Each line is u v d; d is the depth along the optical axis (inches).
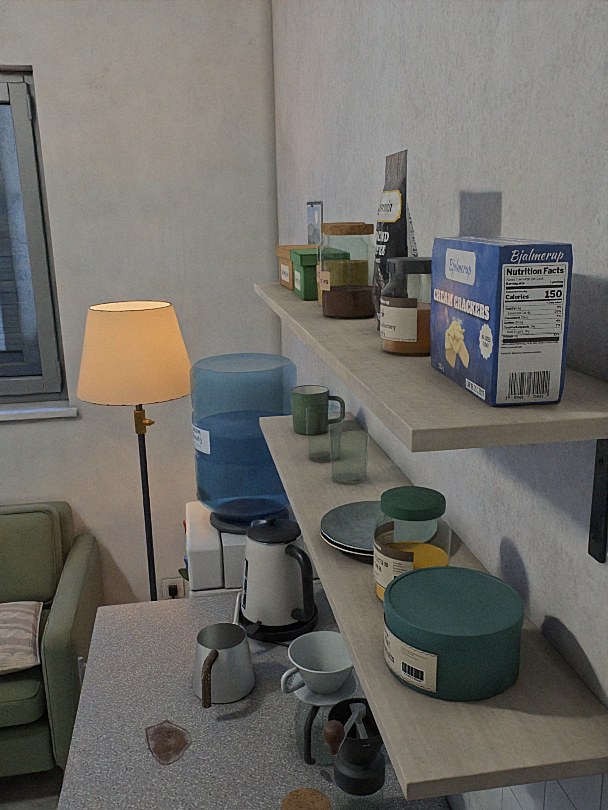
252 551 62.05
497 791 37.58
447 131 39.73
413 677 28.44
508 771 24.70
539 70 29.61
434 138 41.74
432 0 40.83
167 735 51.58
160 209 105.23
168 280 107.84
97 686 57.07
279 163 102.52
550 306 22.56
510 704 27.81
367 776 42.10
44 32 97.53
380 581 34.49
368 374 28.11
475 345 24.16
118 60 99.71
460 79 37.57
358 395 27.40
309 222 81.21
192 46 100.74
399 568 33.51
